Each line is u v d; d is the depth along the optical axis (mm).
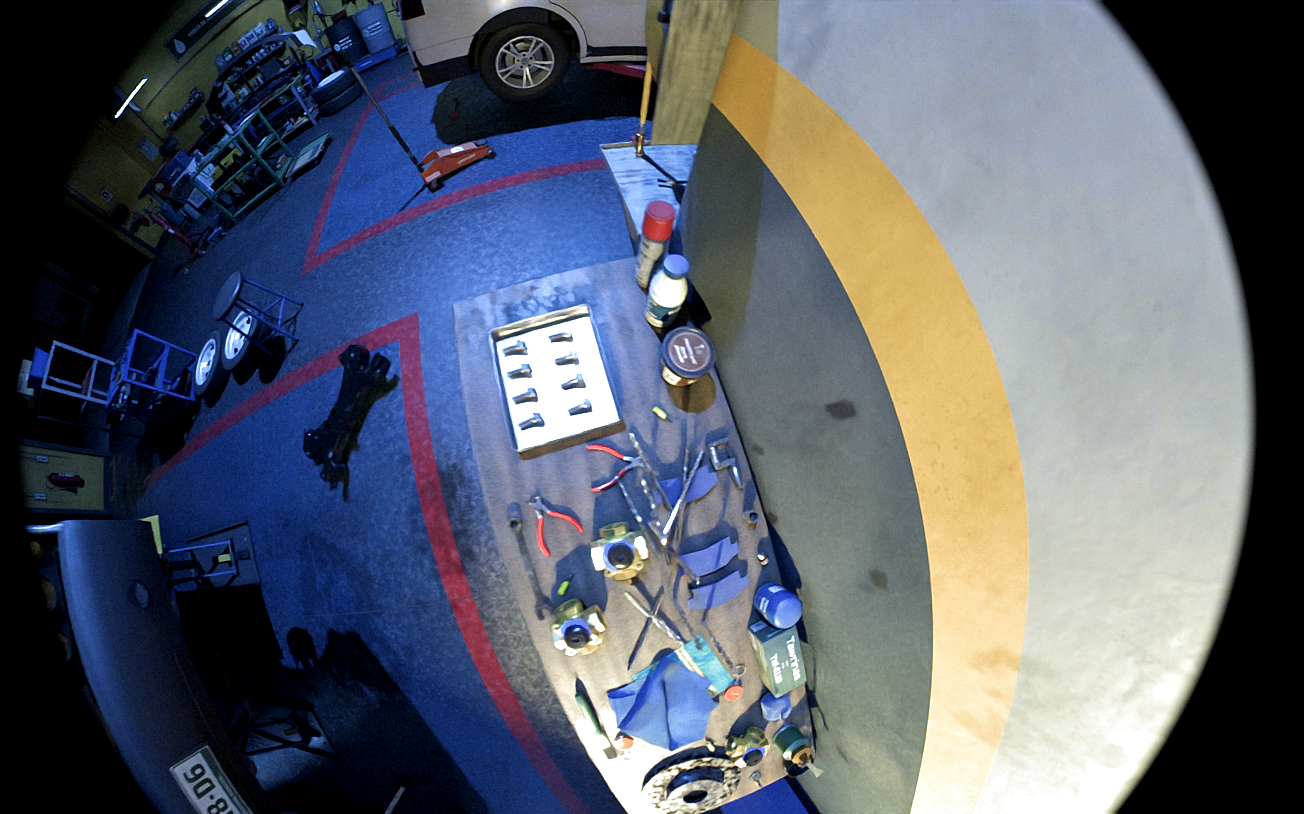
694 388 626
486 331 602
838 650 404
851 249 248
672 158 706
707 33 219
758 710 497
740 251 437
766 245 374
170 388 888
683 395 621
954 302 163
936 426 209
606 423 562
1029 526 117
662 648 515
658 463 588
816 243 289
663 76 284
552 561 530
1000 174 82
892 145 151
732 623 539
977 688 132
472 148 1629
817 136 217
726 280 507
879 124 150
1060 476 92
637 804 409
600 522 554
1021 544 123
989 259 120
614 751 447
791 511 503
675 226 626
